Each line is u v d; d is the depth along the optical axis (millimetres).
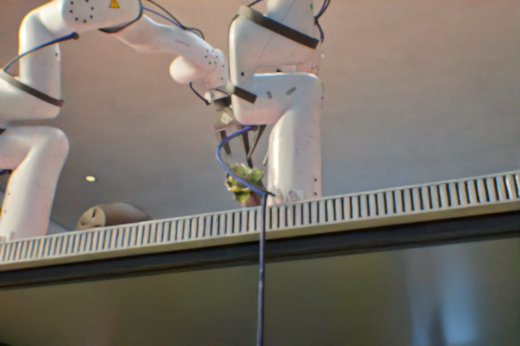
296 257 931
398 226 871
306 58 1075
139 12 1351
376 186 4068
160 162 3828
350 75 2972
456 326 1501
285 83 1075
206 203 4378
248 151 1595
